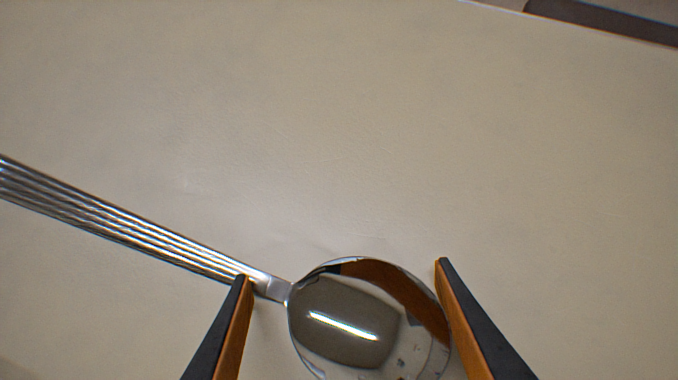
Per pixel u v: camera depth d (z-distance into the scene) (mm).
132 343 159
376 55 188
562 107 173
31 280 170
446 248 160
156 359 157
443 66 184
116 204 177
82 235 174
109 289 166
